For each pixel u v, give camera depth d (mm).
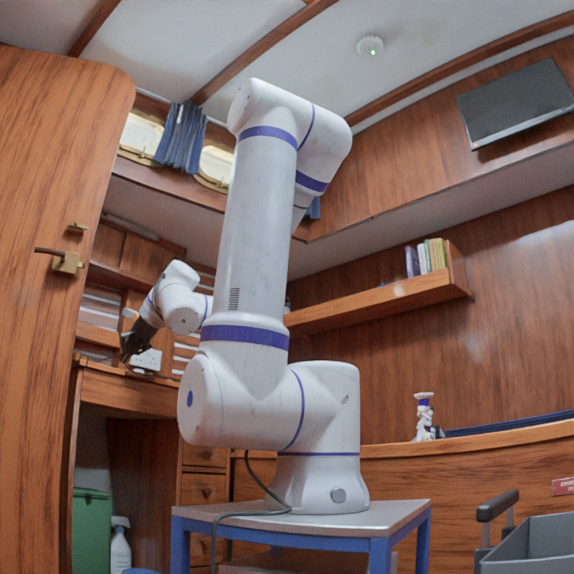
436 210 1695
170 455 1313
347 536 533
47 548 802
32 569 759
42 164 1166
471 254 1691
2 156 1114
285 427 709
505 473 830
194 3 1327
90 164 1235
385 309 1812
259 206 804
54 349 1009
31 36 1333
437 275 1572
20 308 1004
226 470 1400
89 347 1765
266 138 852
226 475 1393
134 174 1556
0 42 1310
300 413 722
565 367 1272
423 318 1762
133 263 1831
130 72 1581
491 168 1409
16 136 1155
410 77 1636
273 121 868
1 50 1226
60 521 981
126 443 1524
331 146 956
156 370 1867
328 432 743
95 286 1870
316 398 750
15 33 1300
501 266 1578
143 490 1359
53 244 1103
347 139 971
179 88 1685
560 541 617
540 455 787
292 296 2344
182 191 1661
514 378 1401
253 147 849
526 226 1542
